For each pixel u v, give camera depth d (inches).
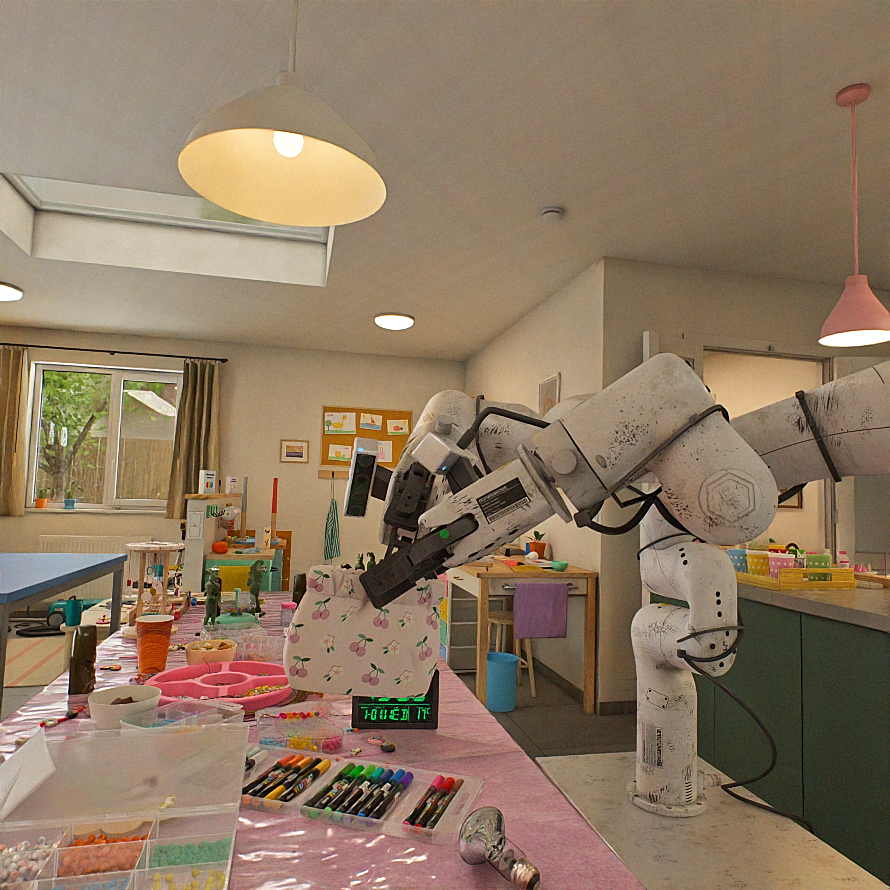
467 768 38.36
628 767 46.91
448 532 19.49
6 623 79.16
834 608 65.45
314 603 21.21
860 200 116.34
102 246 161.18
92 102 93.19
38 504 224.21
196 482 233.84
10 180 143.25
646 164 106.01
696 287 151.32
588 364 151.37
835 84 84.61
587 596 141.07
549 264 152.42
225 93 90.20
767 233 131.59
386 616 21.83
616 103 89.97
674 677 41.61
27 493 227.75
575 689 149.15
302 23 76.31
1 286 177.32
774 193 114.63
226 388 241.62
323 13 74.62
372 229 135.14
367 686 21.74
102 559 117.17
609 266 146.30
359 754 39.98
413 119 95.17
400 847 29.56
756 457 18.48
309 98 49.94
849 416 19.89
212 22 76.56
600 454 19.31
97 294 186.37
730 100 88.58
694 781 41.01
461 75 84.92
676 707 40.76
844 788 64.72
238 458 240.97
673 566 40.26
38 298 192.04
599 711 138.32
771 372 209.94
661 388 19.00
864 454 19.98
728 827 38.61
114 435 234.84
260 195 60.16
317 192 60.87
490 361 229.54
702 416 18.47
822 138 97.10
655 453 18.78
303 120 46.71
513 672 140.12
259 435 243.30
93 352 231.68
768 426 22.03
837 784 65.56
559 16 74.06
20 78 88.15
